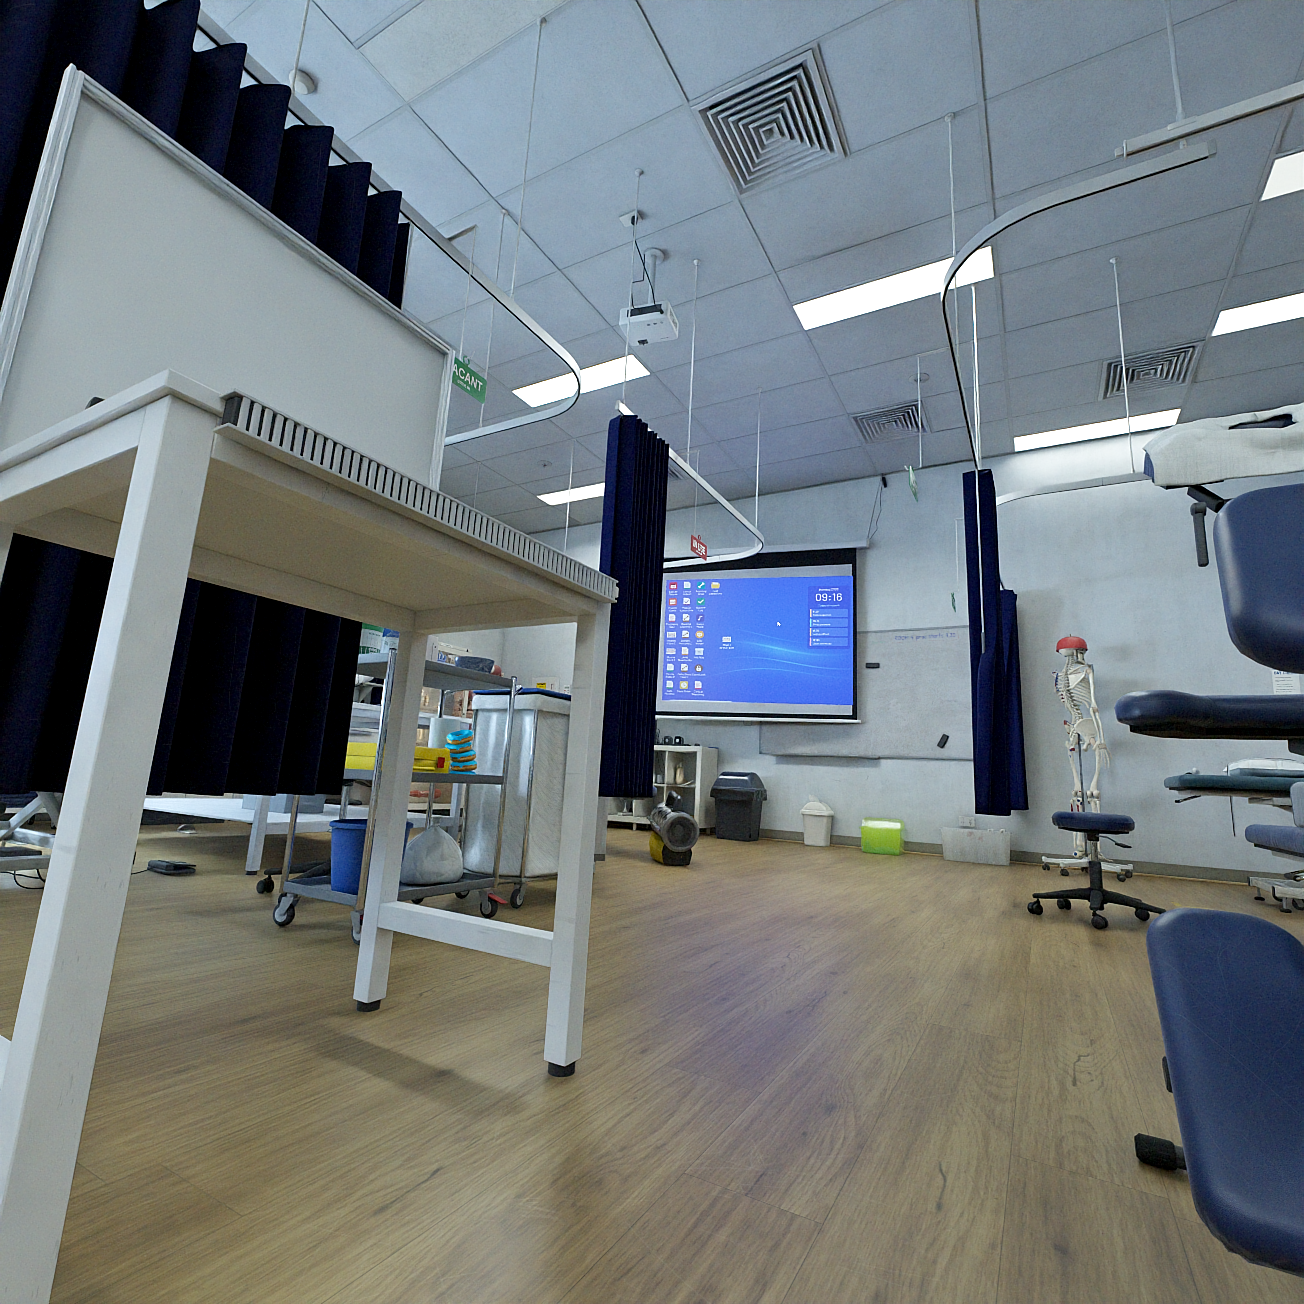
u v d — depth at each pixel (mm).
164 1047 1237
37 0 1315
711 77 3047
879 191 3581
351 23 2904
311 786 1723
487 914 2454
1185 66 2897
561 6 2794
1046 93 3038
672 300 4478
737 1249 783
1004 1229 845
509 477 7309
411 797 7395
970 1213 874
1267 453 1010
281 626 1717
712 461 6695
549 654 8426
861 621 6597
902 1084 1249
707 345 4920
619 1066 1261
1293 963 675
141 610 671
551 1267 738
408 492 917
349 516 890
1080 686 5163
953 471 6441
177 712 1479
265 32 2958
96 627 1409
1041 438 5927
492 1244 769
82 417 786
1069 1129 1111
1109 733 5444
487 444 6594
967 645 6074
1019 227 3759
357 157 2007
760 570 6908
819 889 3590
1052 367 4960
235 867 3287
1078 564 5780
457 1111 1063
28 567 1343
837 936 2470
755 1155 983
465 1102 1093
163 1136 950
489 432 3533
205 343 1299
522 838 2718
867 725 6367
